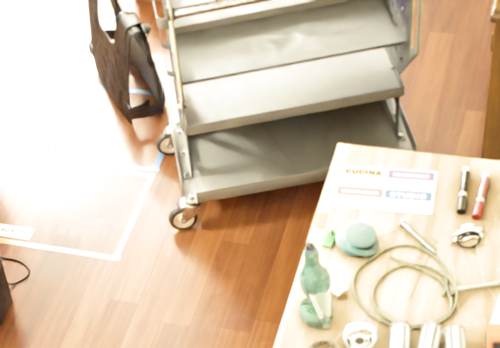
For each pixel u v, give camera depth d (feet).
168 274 11.922
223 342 11.230
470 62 13.187
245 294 11.569
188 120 11.622
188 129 11.536
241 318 11.381
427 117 12.735
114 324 11.619
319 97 11.498
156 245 12.215
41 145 13.570
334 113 12.442
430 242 8.314
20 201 13.020
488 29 13.498
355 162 8.964
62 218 12.726
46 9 15.316
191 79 11.247
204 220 12.326
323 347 7.884
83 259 12.271
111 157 13.224
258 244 11.969
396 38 11.101
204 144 12.489
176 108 13.573
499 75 10.124
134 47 13.712
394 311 7.974
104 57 13.582
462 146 12.357
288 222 12.094
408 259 8.248
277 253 11.844
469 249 8.209
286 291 11.501
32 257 12.423
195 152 12.433
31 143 13.628
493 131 10.589
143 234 12.352
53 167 13.289
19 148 13.605
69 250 12.391
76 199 12.881
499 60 10.012
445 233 8.343
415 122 12.718
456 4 13.892
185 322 11.474
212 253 12.002
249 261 11.841
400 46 11.136
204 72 11.280
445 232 8.349
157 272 11.967
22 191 13.121
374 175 8.829
